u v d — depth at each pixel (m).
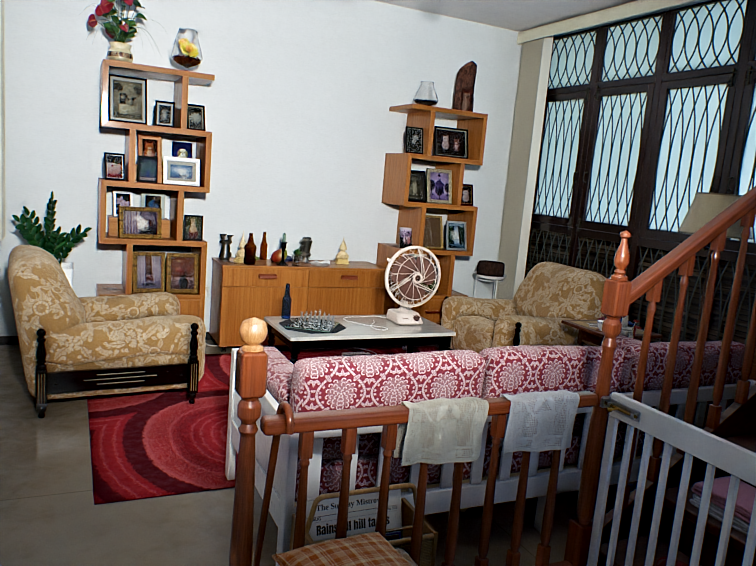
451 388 2.412
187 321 3.820
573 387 2.672
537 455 2.619
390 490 2.270
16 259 3.517
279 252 5.102
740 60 4.180
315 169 5.451
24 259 3.485
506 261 6.142
